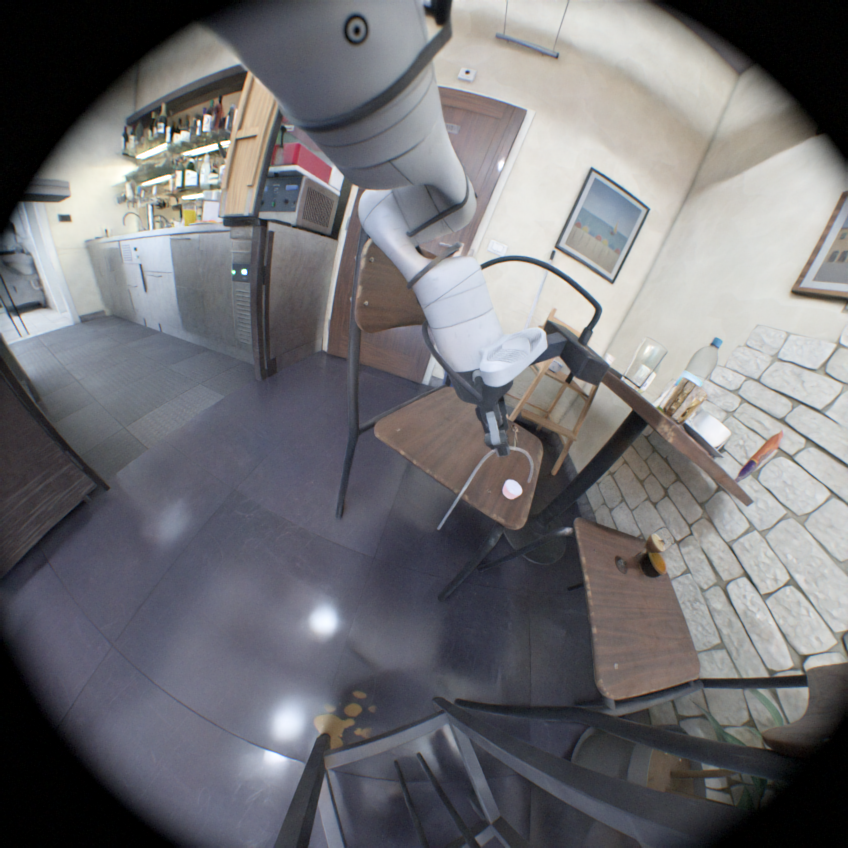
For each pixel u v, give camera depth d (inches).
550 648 20.29
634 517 30.30
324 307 54.64
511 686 15.85
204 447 24.33
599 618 9.77
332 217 36.72
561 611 25.16
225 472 23.68
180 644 7.90
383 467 37.30
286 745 6.36
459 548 30.11
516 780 7.27
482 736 6.45
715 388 19.80
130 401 20.42
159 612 8.45
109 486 11.47
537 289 46.93
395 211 4.48
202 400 30.31
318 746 6.47
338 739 8.31
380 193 4.09
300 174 21.79
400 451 16.59
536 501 42.12
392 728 10.43
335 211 36.16
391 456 39.96
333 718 9.66
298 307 43.85
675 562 19.32
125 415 18.35
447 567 27.17
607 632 8.98
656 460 29.22
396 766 4.08
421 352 60.23
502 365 6.49
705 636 10.73
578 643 21.14
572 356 7.31
